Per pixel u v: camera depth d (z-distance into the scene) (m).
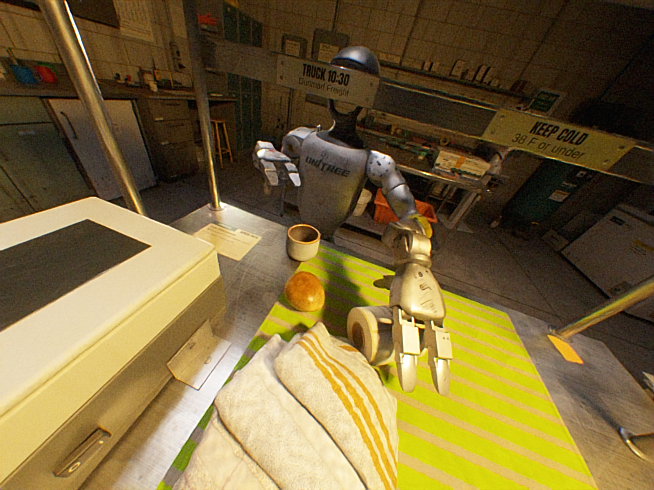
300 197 0.661
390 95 0.358
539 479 0.269
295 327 0.369
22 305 0.161
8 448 0.129
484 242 2.800
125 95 1.631
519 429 0.312
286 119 3.935
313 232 0.516
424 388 0.332
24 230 0.218
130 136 1.802
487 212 3.725
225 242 0.506
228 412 0.206
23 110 1.228
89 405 0.172
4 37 1.398
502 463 0.275
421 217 0.456
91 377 0.166
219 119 2.635
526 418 0.327
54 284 0.179
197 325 0.286
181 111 2.116
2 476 0.131
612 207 3.134
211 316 0.314
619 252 2.284
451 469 0.261
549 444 0.304
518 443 0.297
